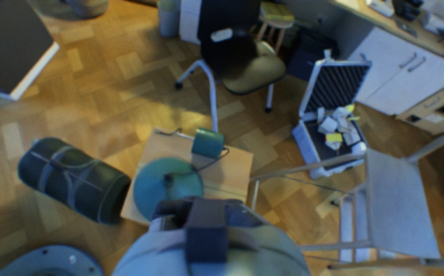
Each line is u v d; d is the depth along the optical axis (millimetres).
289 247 93
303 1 1738
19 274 838
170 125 1395
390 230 545
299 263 88
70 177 839
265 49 1248
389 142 1806
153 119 1386
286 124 1608
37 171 807
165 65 1601
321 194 1420
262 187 1352
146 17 1804
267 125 1564
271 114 1616
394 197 597
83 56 1477
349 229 1142
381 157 655
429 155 1875
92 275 899
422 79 1485
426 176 1740
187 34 1650
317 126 1470
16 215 961
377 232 534
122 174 958
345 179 1517
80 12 1573
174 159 843
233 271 66
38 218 979
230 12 1115
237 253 77
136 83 1476
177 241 80
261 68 1177
